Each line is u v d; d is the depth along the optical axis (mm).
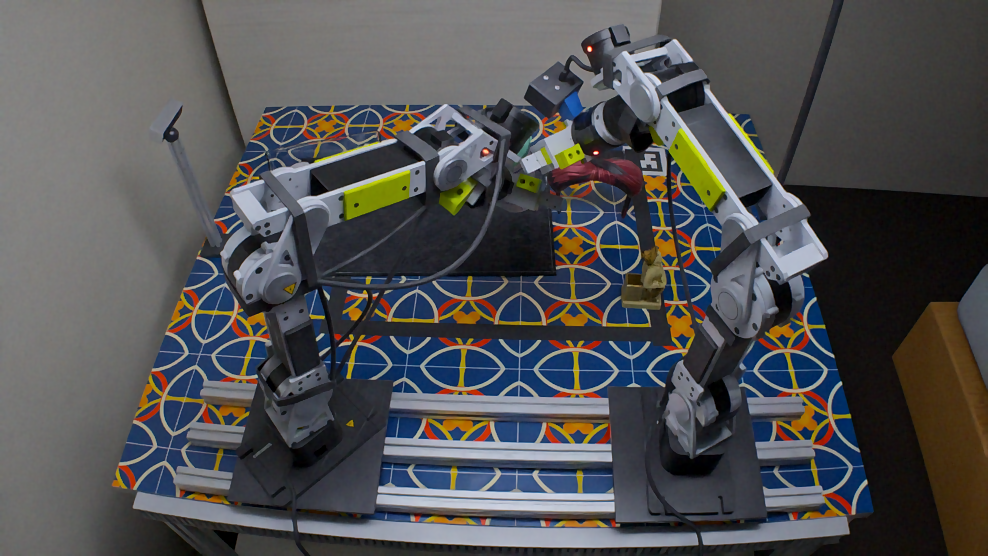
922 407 1781
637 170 1253
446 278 1249
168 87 1444
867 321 2113
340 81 1639
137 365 1345
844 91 2227
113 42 1194
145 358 1381
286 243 674
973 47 2011
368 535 923
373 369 1115
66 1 1019
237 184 1443
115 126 1235
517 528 930
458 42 1547
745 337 682
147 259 1391
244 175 1463
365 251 762
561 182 1264
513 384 1093
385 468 993
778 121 2354
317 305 1209
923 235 2387
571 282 1238
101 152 1191
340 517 942
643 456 961
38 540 949
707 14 2057
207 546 1196
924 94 2192
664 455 923
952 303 1773
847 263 2294
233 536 1665
